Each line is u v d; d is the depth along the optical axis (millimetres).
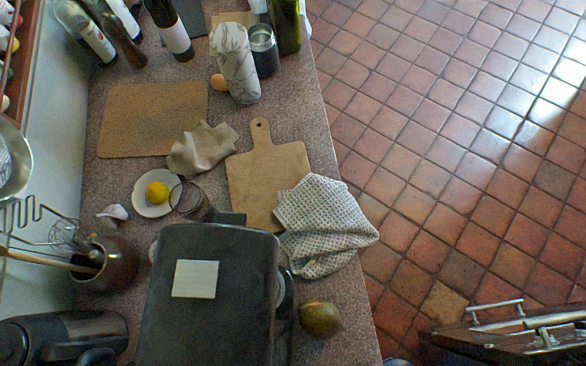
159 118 887
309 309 639
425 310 1476
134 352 692
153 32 1003
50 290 679
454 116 1807
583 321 705
